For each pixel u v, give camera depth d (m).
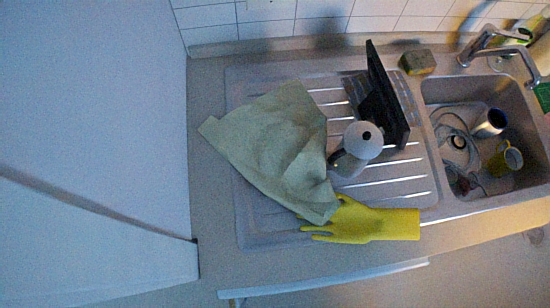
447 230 0.715
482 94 1.004
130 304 1.409
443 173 0.766
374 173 0.768
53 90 0.230
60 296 0.192
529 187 0.830
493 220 0.725
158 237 0.433
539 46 0.857
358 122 0.648
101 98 0.323
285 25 0.813
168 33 0.671
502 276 1.496
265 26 0.807
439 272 1.509
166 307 1.415
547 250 1.548
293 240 0.698
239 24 0.787
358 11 0.789
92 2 0.305
